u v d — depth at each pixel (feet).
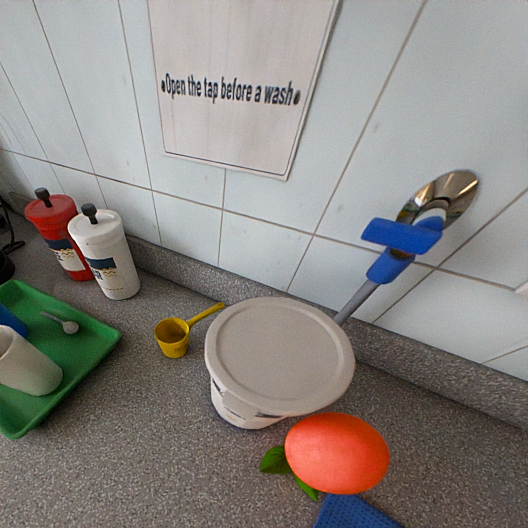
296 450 0.642
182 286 1.362
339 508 0.750
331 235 0.743
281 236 0.837
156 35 0.599
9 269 1.463
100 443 0.914
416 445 0.855
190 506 0.790
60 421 0.969
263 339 0.608
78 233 0.970
